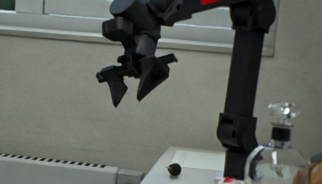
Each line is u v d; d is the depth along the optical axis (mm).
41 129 2363
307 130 2200
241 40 1762
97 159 2341
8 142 2392
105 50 2284
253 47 1753
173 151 2144
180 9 1593
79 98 2323
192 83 2246
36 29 2404
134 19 1543
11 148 2393
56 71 2324
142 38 1552
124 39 1530
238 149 1804
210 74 2231
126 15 1535
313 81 2175
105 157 2335
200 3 1636
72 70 2314
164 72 1508
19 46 2336
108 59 2286
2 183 2323
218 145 2259
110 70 1534
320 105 2182
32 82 2345
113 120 2312
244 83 1759
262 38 1765
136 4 1534
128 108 2297
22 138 2380
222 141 1814
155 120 2286
